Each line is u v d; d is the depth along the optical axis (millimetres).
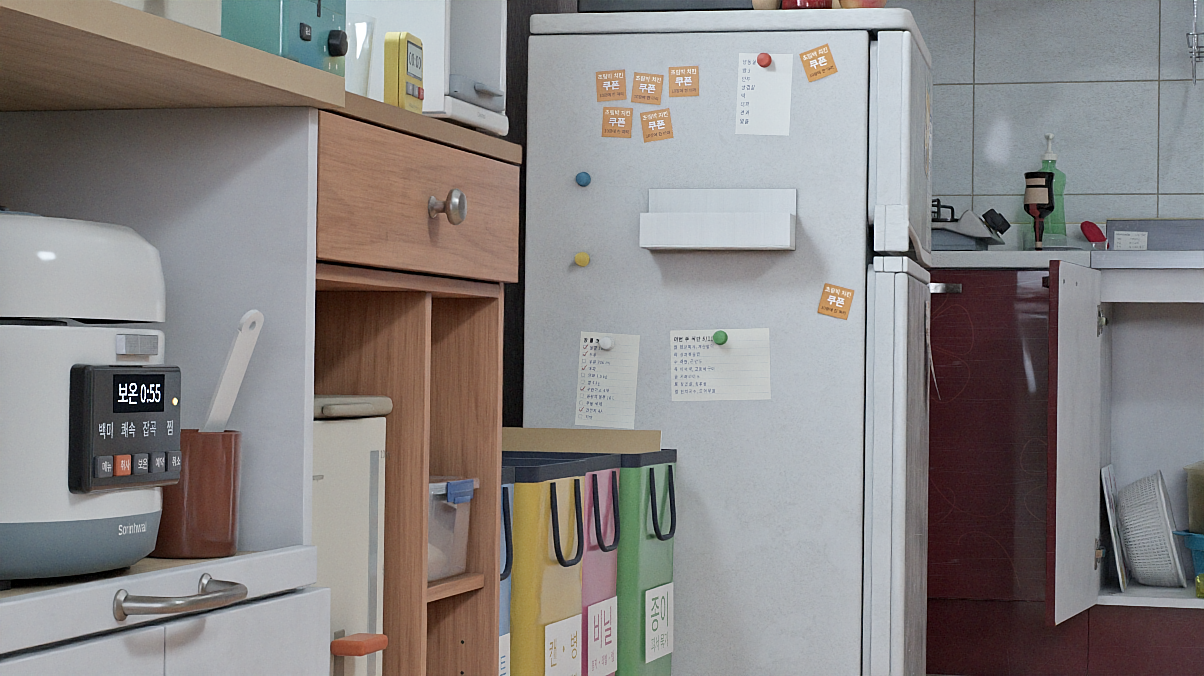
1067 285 4287
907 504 3459
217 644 1673
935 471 4700
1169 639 4629
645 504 3261
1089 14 5151
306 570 1835
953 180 5225
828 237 3450
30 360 1519
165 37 1576
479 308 2446
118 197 1917
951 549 4689
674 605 3488
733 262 3477
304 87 1808
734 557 3472
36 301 1521
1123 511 4811
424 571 2257
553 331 3531
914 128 3515
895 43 3436
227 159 1892
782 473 3459
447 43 2267
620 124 3513
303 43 2003
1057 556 4218
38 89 1786
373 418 2178
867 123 3449
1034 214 4746
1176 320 5034
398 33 2160
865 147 3442
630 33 3517
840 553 3440
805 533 3451
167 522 1781
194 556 1783
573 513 2918
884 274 3435
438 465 2456
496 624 2442
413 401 2255
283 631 1788
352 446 2126
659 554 3335
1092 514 4558
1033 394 4651
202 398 1895
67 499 1537
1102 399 4760
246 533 1883
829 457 3445
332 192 1951
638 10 3615
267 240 1882
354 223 2000
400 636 2256
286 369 1876
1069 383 4315
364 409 2121
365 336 2269
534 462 3003
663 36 3503
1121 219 5121
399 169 2104
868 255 3482
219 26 1849
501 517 2702
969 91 5218
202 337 1896
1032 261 4643
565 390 3526
